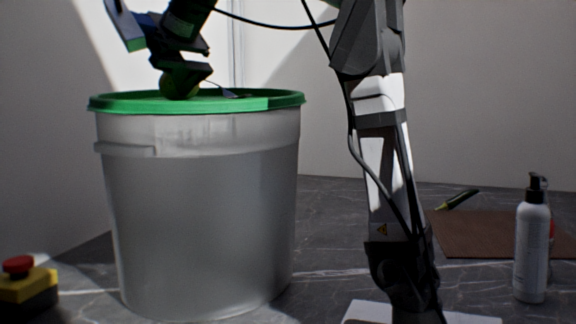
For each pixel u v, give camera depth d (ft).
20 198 2.796
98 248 3.173
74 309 2.401
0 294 2.263
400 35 1.981
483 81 4.612
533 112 4.535
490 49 4.557
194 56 4.490
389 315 2.270
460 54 4.632
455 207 4.058
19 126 2.773
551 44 4.418
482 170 4.726
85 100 3.240
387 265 1.866
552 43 4.415
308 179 4.995
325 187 4.685
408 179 1.788
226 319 2.311
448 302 2.474
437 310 1.875
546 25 4.407
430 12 4.651
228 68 5.123
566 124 4.476
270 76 5.157
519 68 4.515
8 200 2.723
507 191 4.551
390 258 1.856
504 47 4.524
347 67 1.815
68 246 3.146
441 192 4.514
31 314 2.309
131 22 2.119
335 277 2.756
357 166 5.045
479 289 2.614
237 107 2.123
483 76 4.606
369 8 1.742
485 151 4.694
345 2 1.786
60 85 3.039
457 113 4.713
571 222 3.689
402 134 1.819
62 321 2.291
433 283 1.887
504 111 4.600
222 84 5.012
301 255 3.064
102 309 2.401
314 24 2.063
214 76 4.851
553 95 4.471
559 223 3.666
